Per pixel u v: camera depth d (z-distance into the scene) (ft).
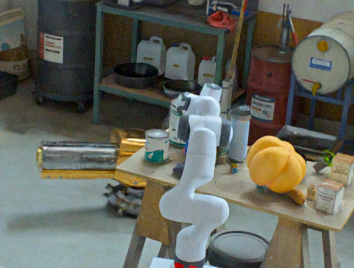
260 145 12.077
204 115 11.129
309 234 16.260
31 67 23.160
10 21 22.323
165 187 12.556
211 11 18.897
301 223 11.800
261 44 20.012
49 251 15.089
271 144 12.043
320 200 11.810
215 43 20.530
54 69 20.510
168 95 19.508
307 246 12.054
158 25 21.066
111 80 20.307
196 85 19.935
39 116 20.606
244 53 20.273
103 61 22.120
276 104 18.875
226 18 18.535
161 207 10.545
